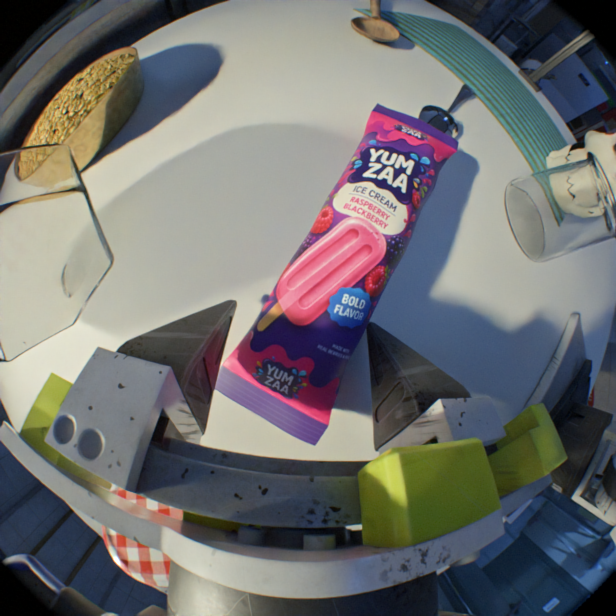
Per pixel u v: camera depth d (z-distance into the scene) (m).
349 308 0.087
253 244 0.114
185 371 0.052
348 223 0.087
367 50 0.115
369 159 0.088
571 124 0.947
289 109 0.112
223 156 0.110
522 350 0.136
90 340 0.104
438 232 0.124
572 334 0.131
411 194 0.088
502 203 0.130
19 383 0.091
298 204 0.115
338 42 0.112
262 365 0.094
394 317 0.122
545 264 0.138
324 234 0.090
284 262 0.116
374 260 0.087
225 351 0.114
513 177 0.132
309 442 0.098
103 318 0.105
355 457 0.124
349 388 0.121
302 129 0.114
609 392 0.459
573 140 0.160
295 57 0.110
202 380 0.066
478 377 0.131
